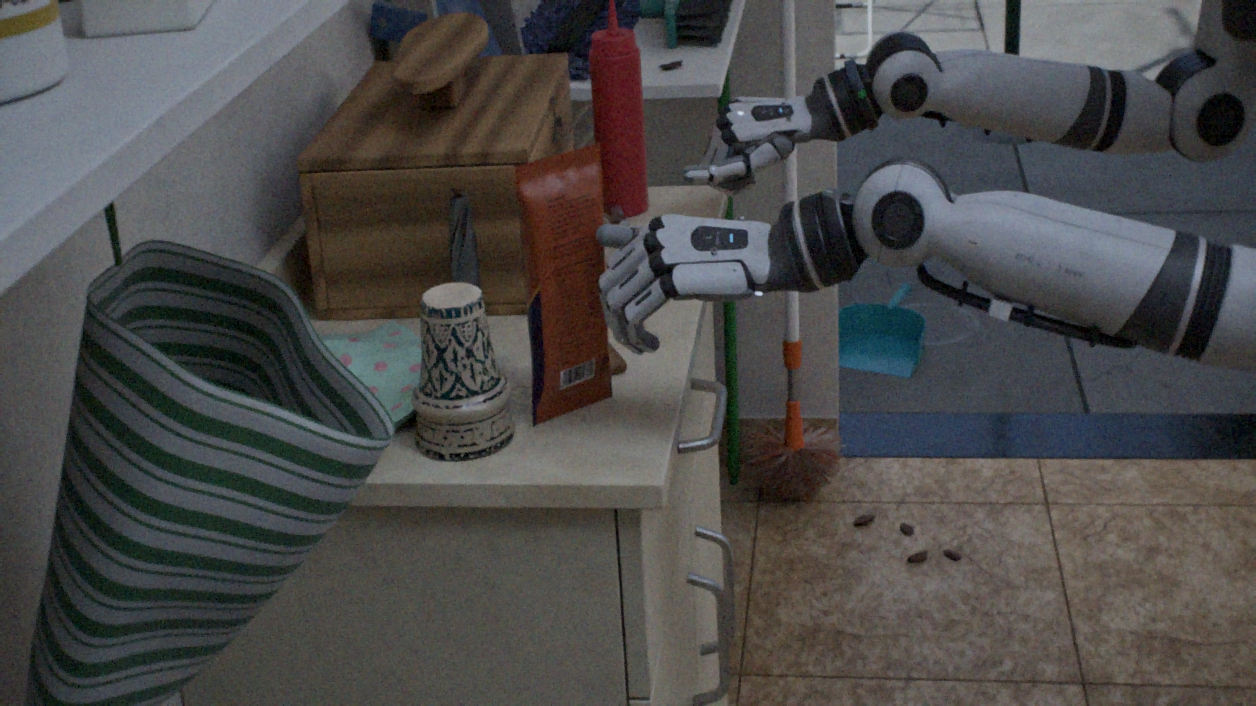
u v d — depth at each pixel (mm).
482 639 1272
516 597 1254
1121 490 3003
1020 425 3252
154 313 948
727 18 2610
